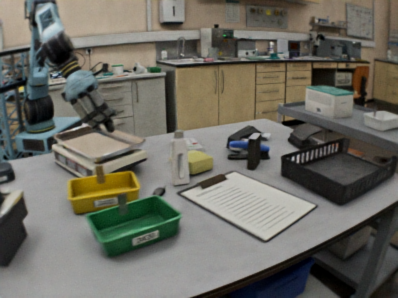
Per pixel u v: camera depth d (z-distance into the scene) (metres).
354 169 1.011
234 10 4.049
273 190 0.901
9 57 3.004
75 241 0.690
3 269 0.571
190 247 0.678
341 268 1.445
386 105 5.654
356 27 5.143
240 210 0.808
